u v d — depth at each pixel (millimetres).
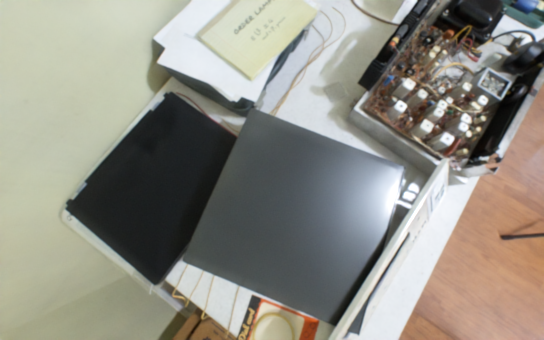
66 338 578
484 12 374
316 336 370
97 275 714
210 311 377
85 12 299
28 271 467
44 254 478
